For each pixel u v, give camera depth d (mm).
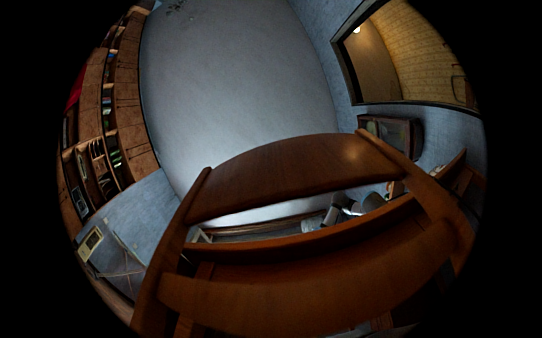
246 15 1146
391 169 125
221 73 1616
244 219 2611
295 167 162
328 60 1248
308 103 1767
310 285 55
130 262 804
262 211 2505
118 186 934
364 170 130
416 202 172
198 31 1227
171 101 1758
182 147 2081
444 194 53
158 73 1503
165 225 1912
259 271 219
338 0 329
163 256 102
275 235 2534
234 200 147
